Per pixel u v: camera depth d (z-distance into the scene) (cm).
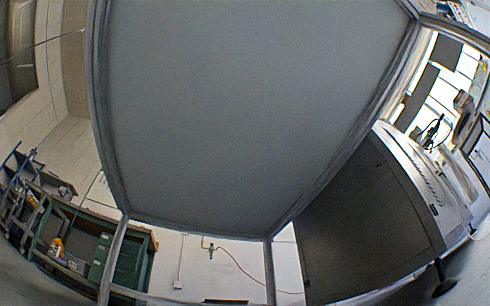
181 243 200.1
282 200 97.5
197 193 91.8
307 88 56.3
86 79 46.8
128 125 63.8
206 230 116.7
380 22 37.8
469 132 64.5
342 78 53.2
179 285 157.2
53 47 167.7
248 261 206.8
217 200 95.9
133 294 68.1
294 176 84.6
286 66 51.6
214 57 49.6
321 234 91.0
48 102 207.3
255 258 212.3
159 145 70.8
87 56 41.5
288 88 56.5
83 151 240.7
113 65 47.5
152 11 38.2
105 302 56.1
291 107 61.1
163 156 74.8
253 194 92.9
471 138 68.8
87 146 251.6
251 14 41.3
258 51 48.7
